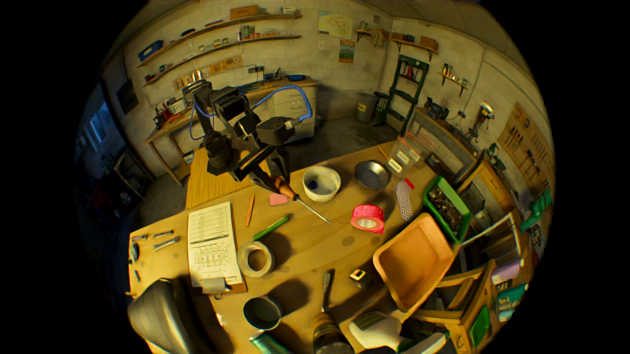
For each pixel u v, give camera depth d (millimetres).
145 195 1223
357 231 416
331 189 513
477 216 974
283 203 472
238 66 1224
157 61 469
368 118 2473
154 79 564
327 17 1046
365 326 172
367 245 385
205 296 232
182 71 831
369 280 266
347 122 2525
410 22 902
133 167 1001
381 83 2319
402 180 558
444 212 423
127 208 938
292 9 774
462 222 383
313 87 1413
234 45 977
